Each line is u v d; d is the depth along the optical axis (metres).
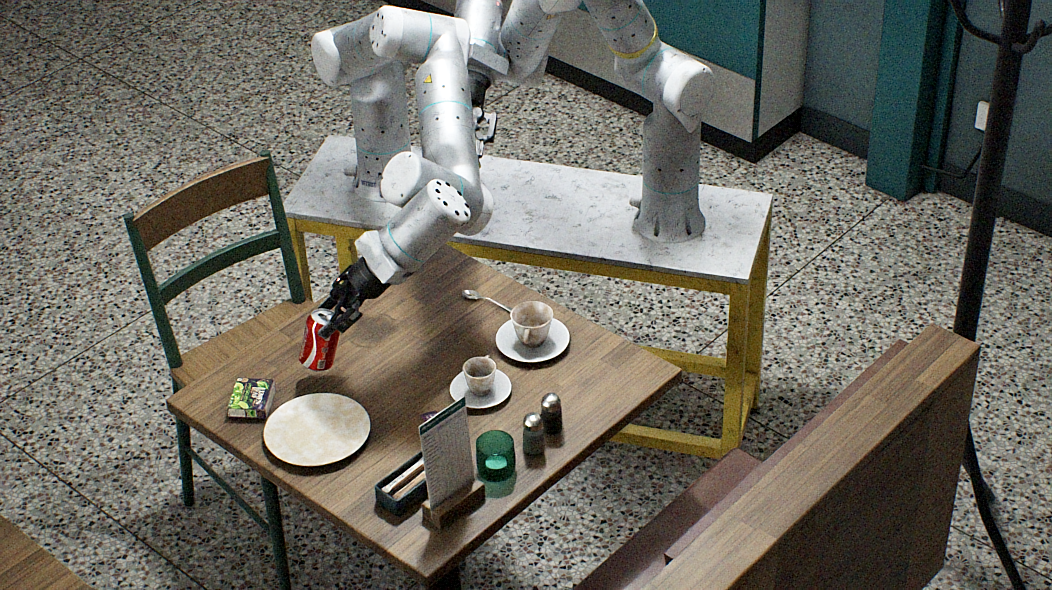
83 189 5.170
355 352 3.376
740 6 4.880
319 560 3.969
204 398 3.282
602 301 4.684
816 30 5.071
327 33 3.713
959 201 5.001
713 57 5.049
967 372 2.979
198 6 6.032
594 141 5.298
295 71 5.671
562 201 3.939
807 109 5.239
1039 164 4.764
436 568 2.927
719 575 2.583
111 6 6.049
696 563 2.603
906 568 3.157
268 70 5.680
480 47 3.510
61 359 4.555
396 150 3.899
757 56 4.931
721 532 2.651
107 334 4.631
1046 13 4.515
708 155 5.221
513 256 3.837
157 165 5.260
